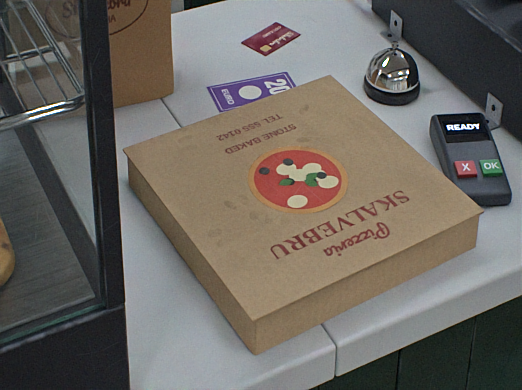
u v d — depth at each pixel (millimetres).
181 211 1180
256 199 1200
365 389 1246
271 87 1480
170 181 1224
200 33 1603
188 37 1592
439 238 1168
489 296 1182
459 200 1206
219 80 1495
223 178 1231
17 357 921
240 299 1068
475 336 1312
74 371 960
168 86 1453
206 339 1088
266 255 1123
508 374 1385
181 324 1104
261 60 1542
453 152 1308
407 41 1584
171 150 1274
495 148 1317
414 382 1287
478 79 1437
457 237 1186
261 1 1691
